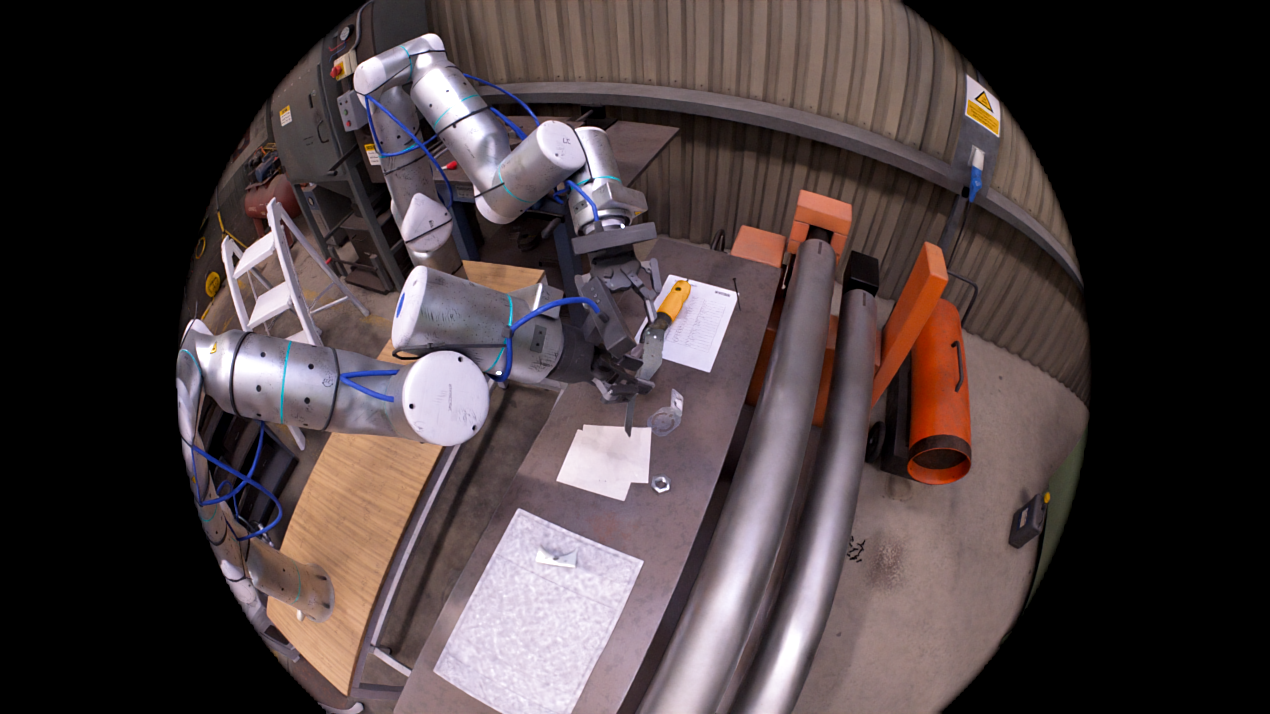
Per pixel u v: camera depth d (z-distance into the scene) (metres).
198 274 2.385
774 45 1.424
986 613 1.121
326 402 0.414
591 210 0.675
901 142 1.508
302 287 2.573
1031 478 1.460
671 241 1.103
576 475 0.741
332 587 0.733
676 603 1.199
